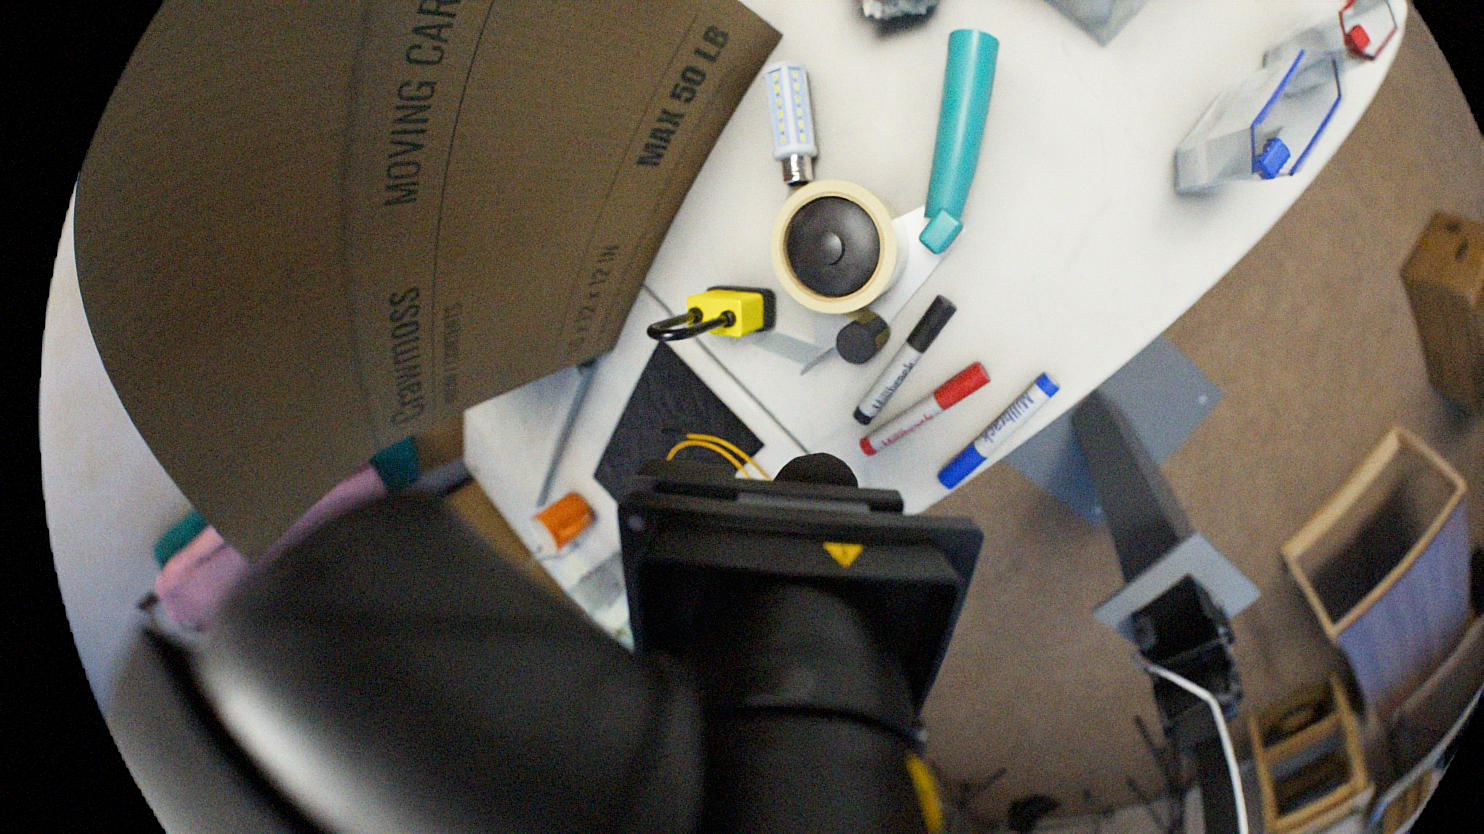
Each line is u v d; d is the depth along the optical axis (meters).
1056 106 0.217
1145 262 0.231
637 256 0.393
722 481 0.128
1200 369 0.733
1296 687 0.723
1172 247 0.216
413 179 0.153
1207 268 0.207
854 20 0.247
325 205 0.115
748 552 0.098
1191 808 1.014
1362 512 0.515
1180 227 0.207
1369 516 0.498
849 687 0.064
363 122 0.107
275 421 0.139
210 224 0.057
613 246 0.350
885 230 0.264
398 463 0.777
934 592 0.109
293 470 0.166
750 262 0.377
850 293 0.322
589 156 0.246
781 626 0.078
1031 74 0.214
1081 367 0.283
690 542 0.100
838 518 0.110
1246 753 0.898
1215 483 0.788
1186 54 0.150
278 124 0.066
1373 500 0.484
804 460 0.178
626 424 0.546
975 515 1.172
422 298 0.214
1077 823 1.374
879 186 0.300
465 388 0.315
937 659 0.099
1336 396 0.526
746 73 0.286
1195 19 0.131
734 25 0.231
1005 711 1.436
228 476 0.109
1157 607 0.365
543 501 0.774
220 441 0.099
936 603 0.106
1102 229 0.238
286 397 0.143
